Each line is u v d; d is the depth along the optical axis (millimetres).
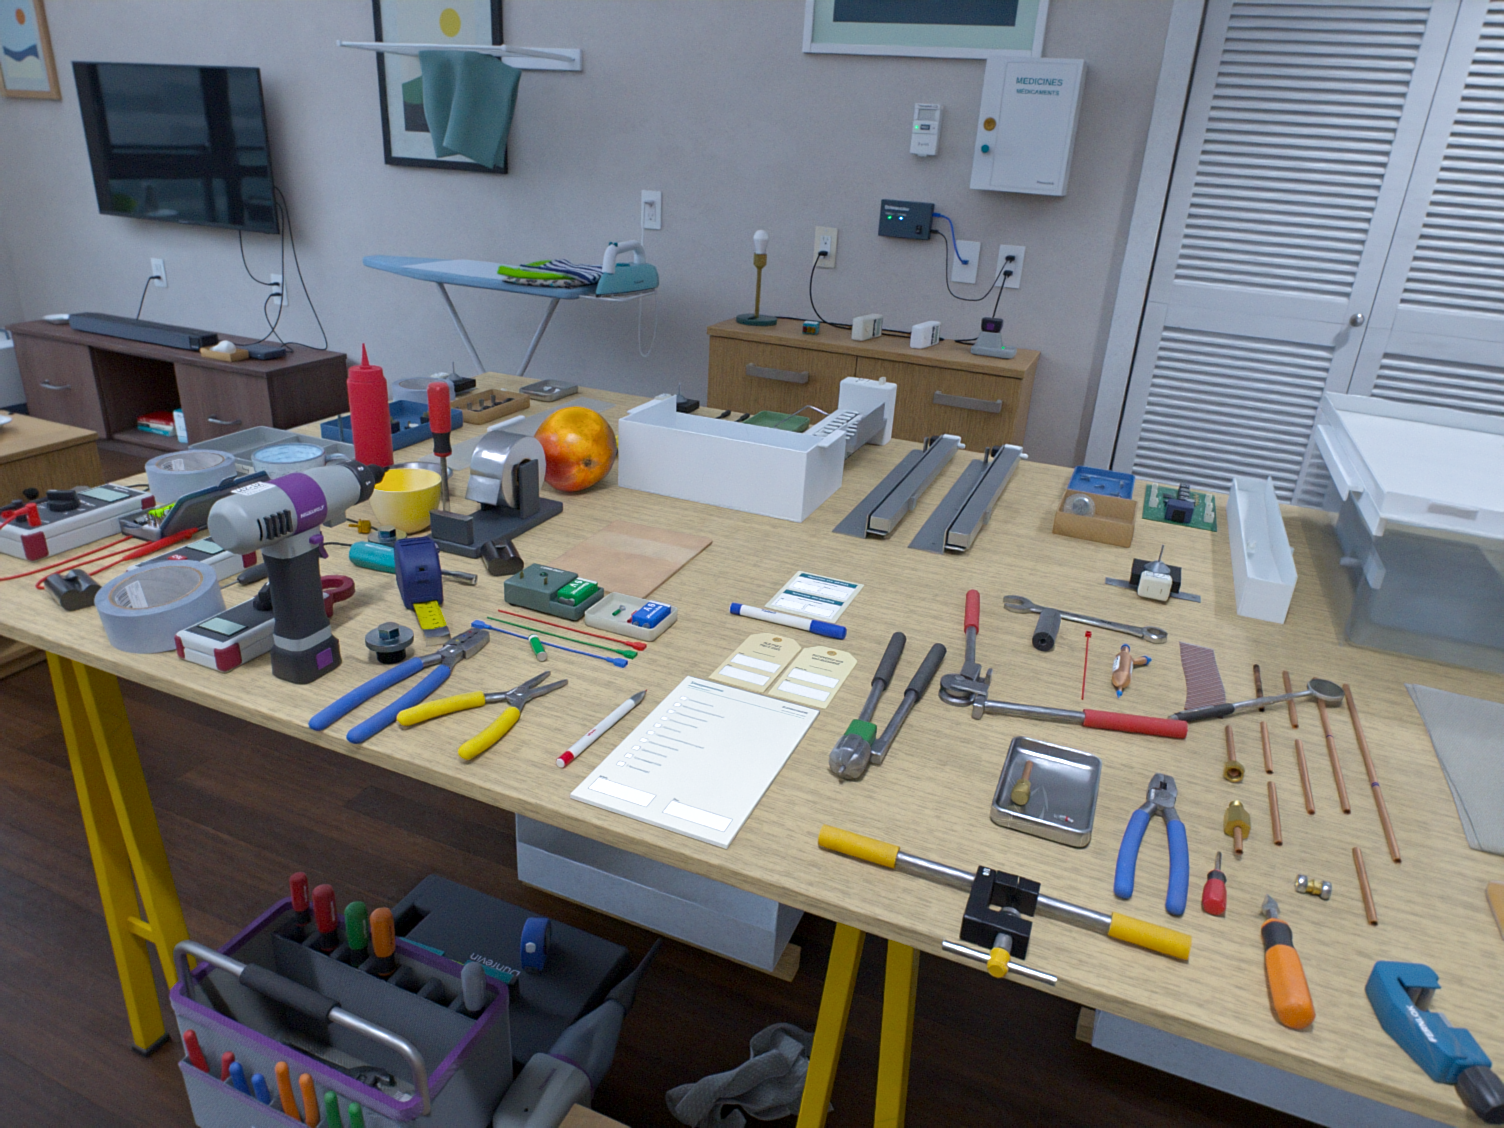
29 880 1746
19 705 2246
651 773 825
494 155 3029
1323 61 2339
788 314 3041
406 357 3667
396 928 1685
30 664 2405
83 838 1855
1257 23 2362
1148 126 2498
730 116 2895
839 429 1488
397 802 2016
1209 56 2420
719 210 3008
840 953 844
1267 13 2348
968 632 1088
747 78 2838
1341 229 2456
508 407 1825
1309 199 2448
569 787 809
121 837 1301
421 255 3482
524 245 3310
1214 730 953
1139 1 2411
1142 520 1505
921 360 2612
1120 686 1001
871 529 1360
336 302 3703
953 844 772
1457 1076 581
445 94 2994
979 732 924
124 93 3627
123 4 3598
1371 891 749
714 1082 1404
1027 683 1016
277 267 3754
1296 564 1375
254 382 3448
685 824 767
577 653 1016
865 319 2725
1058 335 2760
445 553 1229
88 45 3729
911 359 2621
